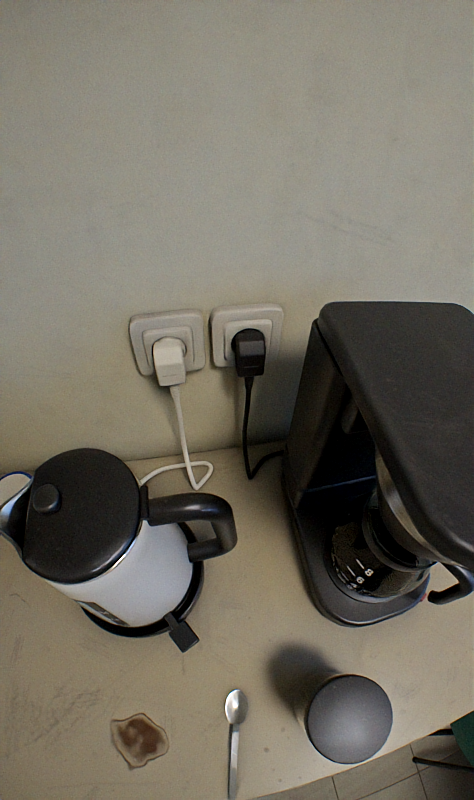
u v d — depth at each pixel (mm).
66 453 260
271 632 363
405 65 190
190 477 468
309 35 167
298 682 324
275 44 170
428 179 276
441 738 801
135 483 253
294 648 352
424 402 206
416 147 249
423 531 160
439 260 358
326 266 338
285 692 316
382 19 161
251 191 260
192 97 189
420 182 278
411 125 232
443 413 202
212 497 272
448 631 368
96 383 383
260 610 381
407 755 769
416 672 333
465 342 259
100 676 300
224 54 170
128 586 241
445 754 762
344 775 731
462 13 156
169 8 138
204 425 499
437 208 303
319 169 255
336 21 161
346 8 154
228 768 252
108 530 221
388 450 186
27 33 124
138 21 140
